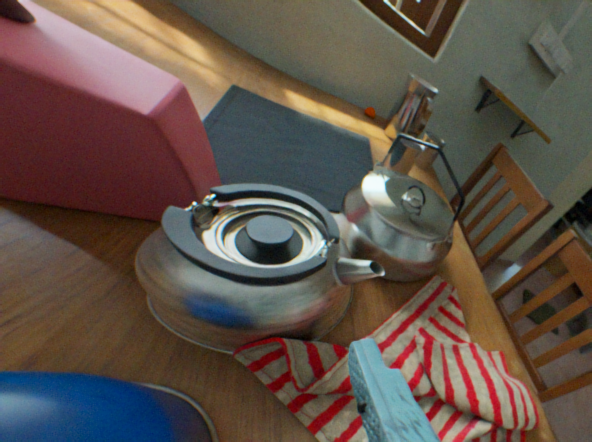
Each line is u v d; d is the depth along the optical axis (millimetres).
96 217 160
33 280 133
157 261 124
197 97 277
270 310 159
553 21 631
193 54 320
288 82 450
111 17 277
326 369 207
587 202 3629
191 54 317
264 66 426
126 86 130
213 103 288
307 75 510
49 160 136
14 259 135
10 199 149
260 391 166
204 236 139
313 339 218
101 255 150
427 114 554
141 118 128
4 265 133
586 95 936
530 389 389
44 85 117
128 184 151
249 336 159
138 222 170
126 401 93
